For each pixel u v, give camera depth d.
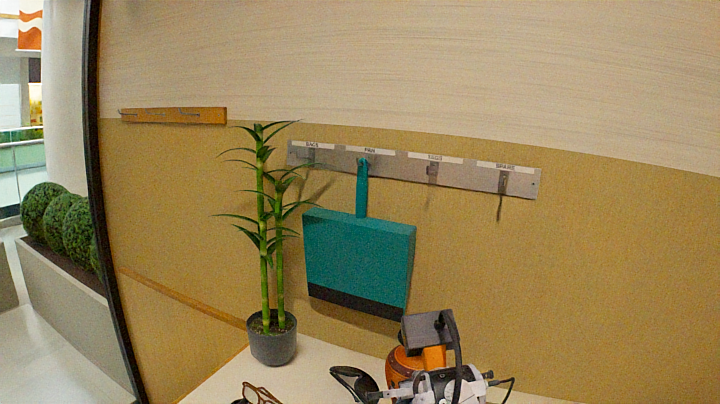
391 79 0.700
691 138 0.509
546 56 0.582
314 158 0.797
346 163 0.773
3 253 1.908
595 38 0.540
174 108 0.926
